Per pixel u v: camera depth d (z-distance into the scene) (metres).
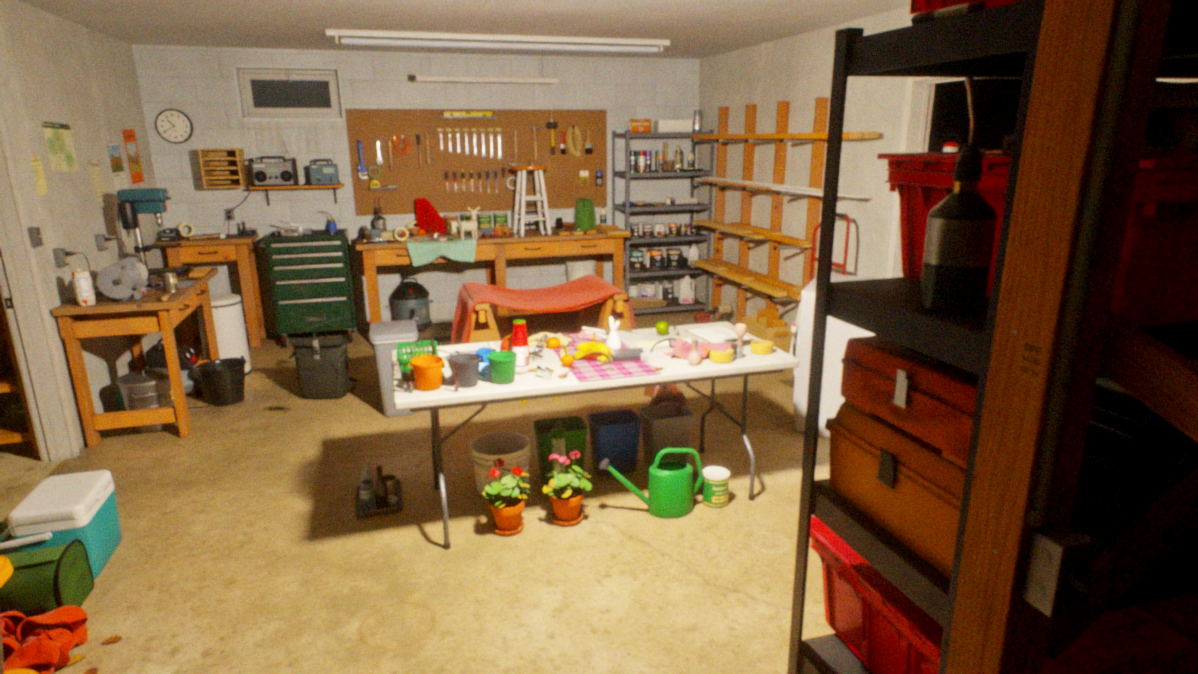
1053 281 0.857
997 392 0.950
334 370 4.941
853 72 1.269
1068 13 0.812
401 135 6.477
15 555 2.724
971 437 1.066
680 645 2.567
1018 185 0.892
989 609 0.997
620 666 2.469
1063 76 0.824
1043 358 0.879
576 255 7.286
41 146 4.100
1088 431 1.424
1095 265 0.851
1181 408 0.806
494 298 4.857
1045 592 0.923
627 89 6.996
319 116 6.391
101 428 4.283
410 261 6.169
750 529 3.317
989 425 0.967
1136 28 0.766
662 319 7.141
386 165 6.542
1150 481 1.162
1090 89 0.795
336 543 3.236
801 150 5.547
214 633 2.660
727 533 3.285
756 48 6.066
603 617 2.719
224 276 6.428
